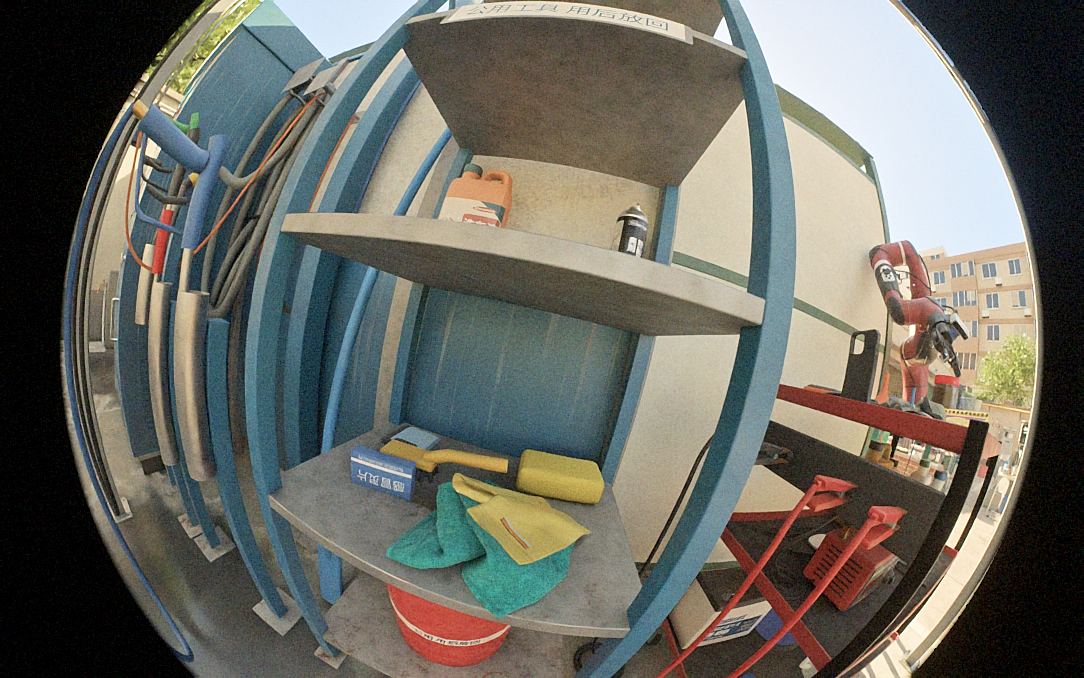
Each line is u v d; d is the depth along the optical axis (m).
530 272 0.219
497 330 0.627
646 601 0.192
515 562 0.237
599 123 0.399
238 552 0.310
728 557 0.713
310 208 0.592
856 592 0.138
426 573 0.219
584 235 0.613
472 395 0.633
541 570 0.242
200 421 0.184
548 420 0.627
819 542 0.344
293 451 0.553
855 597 0.134
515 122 0.436
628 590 0.250
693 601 0.434
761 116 0.169
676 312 0.231
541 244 0.182
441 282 0.446
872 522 0.104
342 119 0.206
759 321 0.176
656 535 0.723
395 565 0.213
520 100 0.370
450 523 0.283
